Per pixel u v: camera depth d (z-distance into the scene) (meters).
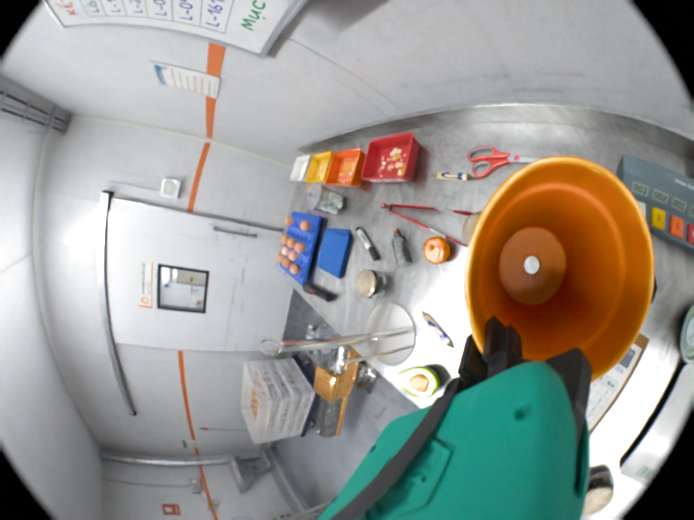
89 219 1.036
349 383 1.540
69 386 0.901
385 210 0.615
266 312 2.188
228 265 1.848
